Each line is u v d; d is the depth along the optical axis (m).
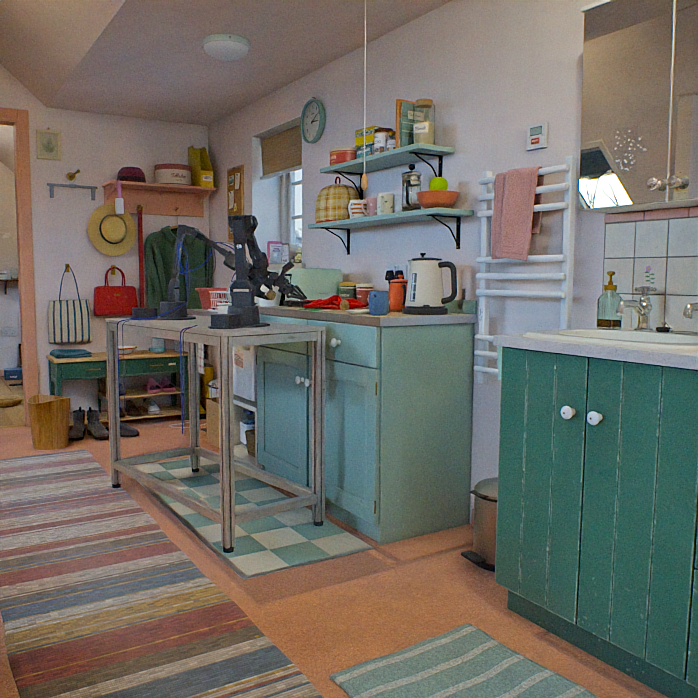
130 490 3.355
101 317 4.977
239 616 2.099
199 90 4.254
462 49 2.815
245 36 3.293
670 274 2.075
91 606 2.153
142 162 5.031
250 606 2.174
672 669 1.616
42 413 4.075
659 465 1.624
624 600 1.725
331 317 2.869
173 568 2.445
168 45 3.420
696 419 1.539
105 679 1.756
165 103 4.572
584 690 1.707
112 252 4.919
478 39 2.733
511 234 2.476
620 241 2.219
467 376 2.840
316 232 3.918
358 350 2.704
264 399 3.486
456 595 2.256
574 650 1.915
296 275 3.418
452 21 2.857
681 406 1.569
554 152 2.440
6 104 4.525
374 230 3.424
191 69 3.821
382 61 3.293
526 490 1.995
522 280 2.603
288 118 4.138
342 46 3.435
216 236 5.219
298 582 2.350
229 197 4.934
